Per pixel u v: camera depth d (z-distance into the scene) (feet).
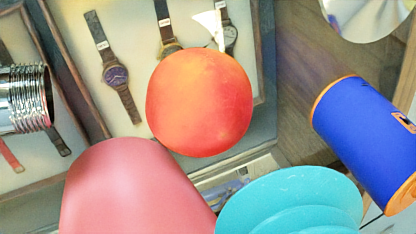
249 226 0.190
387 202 0.592
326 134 0.763
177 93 0.455
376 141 0.630
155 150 0.614
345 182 0.191
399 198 0.591
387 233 5.007
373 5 0.607
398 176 0.571
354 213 0.197
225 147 0.506
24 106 0.394
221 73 0.467
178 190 0.516
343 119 0.707
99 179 0.509
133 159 0.554
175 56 0.490
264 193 0.187
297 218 0.170
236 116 0.476
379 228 5.113
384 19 0.657
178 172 0.585
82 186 0.512
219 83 0.460
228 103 0.465
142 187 0.491
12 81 0.386
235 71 0.487
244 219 0.191
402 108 1.016
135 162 0.547
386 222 5.164
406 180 0.555
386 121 0.640
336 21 0.622
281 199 0.184
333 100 0.742
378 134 0.633
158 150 0.622
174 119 0.461
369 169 0.634
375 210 5.388
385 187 0.594
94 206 0.462
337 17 0.614
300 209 0.171
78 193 0.504
